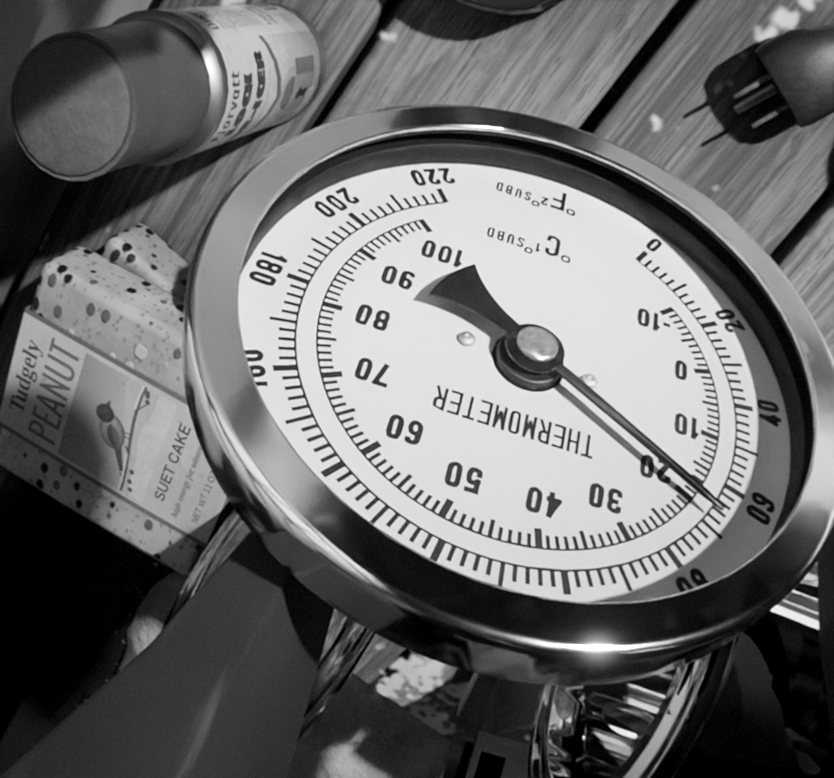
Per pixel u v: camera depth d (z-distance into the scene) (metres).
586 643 0.088
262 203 0.112
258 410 0.095
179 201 0.417
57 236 0.439
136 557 0.766
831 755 0.121
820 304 0.369
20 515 0.834
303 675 0.110
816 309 0.371
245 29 0.313
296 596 0.103
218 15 0.307
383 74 0.374
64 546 1.138
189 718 0.083
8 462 0.420
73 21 0.364
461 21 0.359
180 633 0.092
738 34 0.335
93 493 0.414
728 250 0.131
